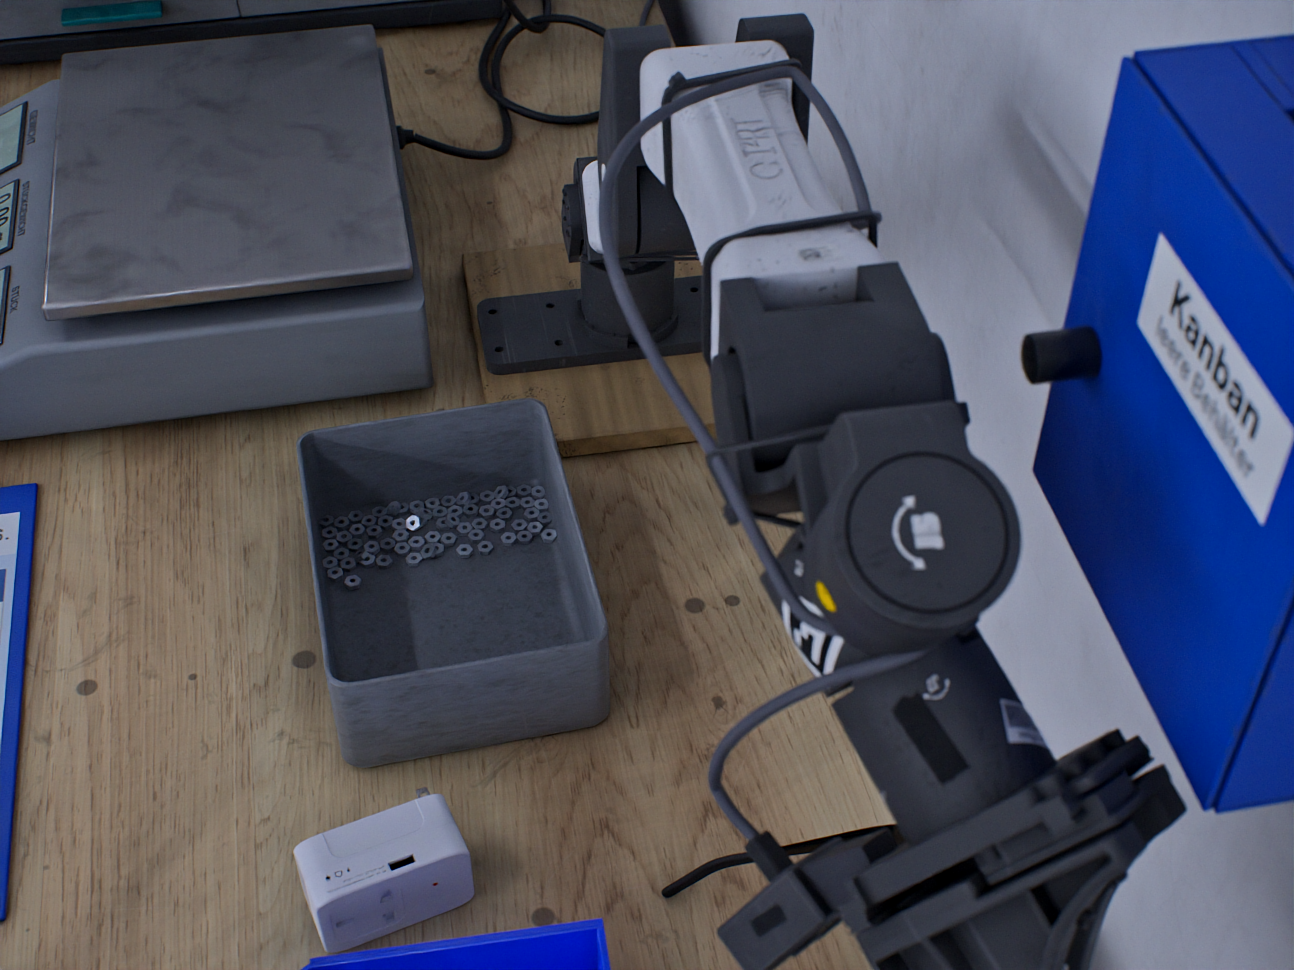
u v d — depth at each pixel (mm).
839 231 650
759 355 595
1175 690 561
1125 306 559
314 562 964
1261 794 550
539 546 1072
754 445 579
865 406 596
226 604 1041
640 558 1069
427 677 911
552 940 804
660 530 1086
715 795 651
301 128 1205
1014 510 519
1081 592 827
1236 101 518
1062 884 558
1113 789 550
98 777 952
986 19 850
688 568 1063
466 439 1071
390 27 1496
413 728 938
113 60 1267
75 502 1102
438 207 1327
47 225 1167
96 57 1270
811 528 558
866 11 1041
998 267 879
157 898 898
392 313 1110
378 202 1144
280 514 1095
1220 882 719
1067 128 771
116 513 1095
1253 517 494
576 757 963
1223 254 491
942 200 950
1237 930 709
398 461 1070
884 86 1025
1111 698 808
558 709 955
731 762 961
